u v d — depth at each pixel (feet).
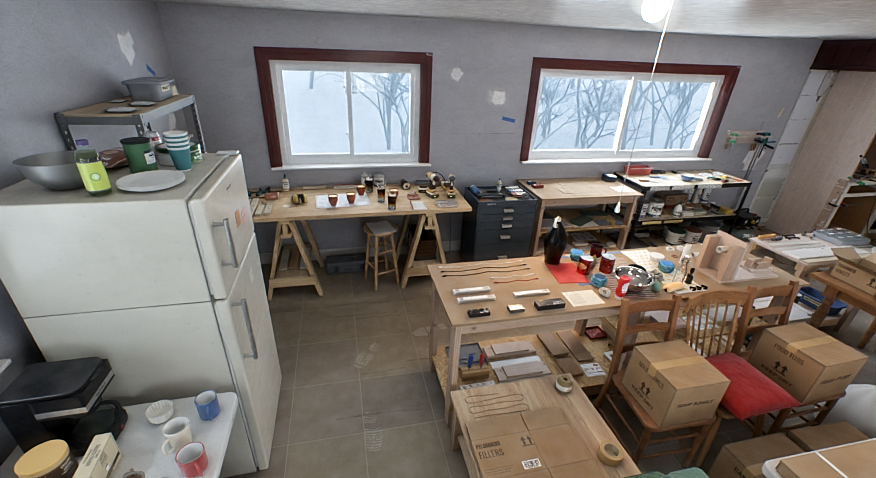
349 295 12.546
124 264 4.979
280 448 7.744
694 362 6.920
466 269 8.699
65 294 4.986
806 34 12.161
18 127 5.587
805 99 16.124
